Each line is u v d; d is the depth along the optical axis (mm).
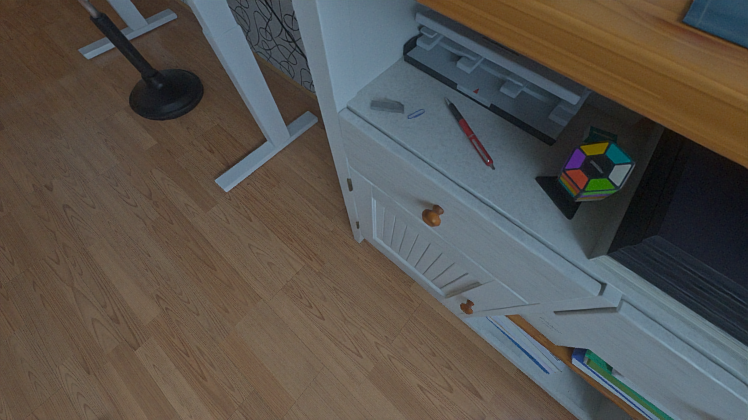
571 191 302
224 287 969
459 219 370
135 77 1408
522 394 859
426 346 909
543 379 731
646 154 356
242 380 849
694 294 252
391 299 971
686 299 260
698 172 265
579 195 291
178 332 902
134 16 1482
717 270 222
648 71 117
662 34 117
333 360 882
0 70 1397
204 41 1552
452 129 380
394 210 527
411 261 752
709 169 267
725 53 113
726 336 252
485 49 334
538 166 357
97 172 1155
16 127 1243
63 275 968
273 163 1206
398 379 865
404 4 368
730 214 245
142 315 920
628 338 303
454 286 647
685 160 273
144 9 1664
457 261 495
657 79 117
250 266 1005
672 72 113
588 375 544
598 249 299
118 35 1047
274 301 954
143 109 1241
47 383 829
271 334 909
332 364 877
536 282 351
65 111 1294
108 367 852
